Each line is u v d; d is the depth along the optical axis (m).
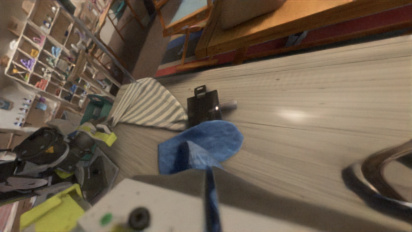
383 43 0.110
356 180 0.100
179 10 0.825
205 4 0.646
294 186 0.122
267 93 0.158
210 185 0.070
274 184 0.131
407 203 0.078
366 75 0.111
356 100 0.111
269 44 0.689
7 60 2.156
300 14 0.146
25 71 2.528
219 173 0.056
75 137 0.236
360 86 0.112
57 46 2.664
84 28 0.482
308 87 0.135
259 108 0.160
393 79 0.102
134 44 2.163
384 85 0.104
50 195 1.107
